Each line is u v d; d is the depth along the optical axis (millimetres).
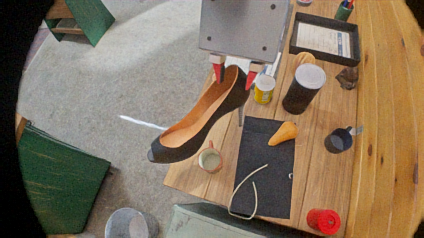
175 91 1720
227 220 737
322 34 915
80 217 1174
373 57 714
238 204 644
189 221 643
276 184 663
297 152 706
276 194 650
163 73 1805
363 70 788
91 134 1600
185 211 656
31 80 1926
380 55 659
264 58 239
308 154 701
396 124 494
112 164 1489
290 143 716
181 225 639
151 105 1677
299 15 935
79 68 1911
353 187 640
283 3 203
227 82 332
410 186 380
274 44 228
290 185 659
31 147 759
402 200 392
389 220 415
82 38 2101
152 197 1380
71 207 1083
